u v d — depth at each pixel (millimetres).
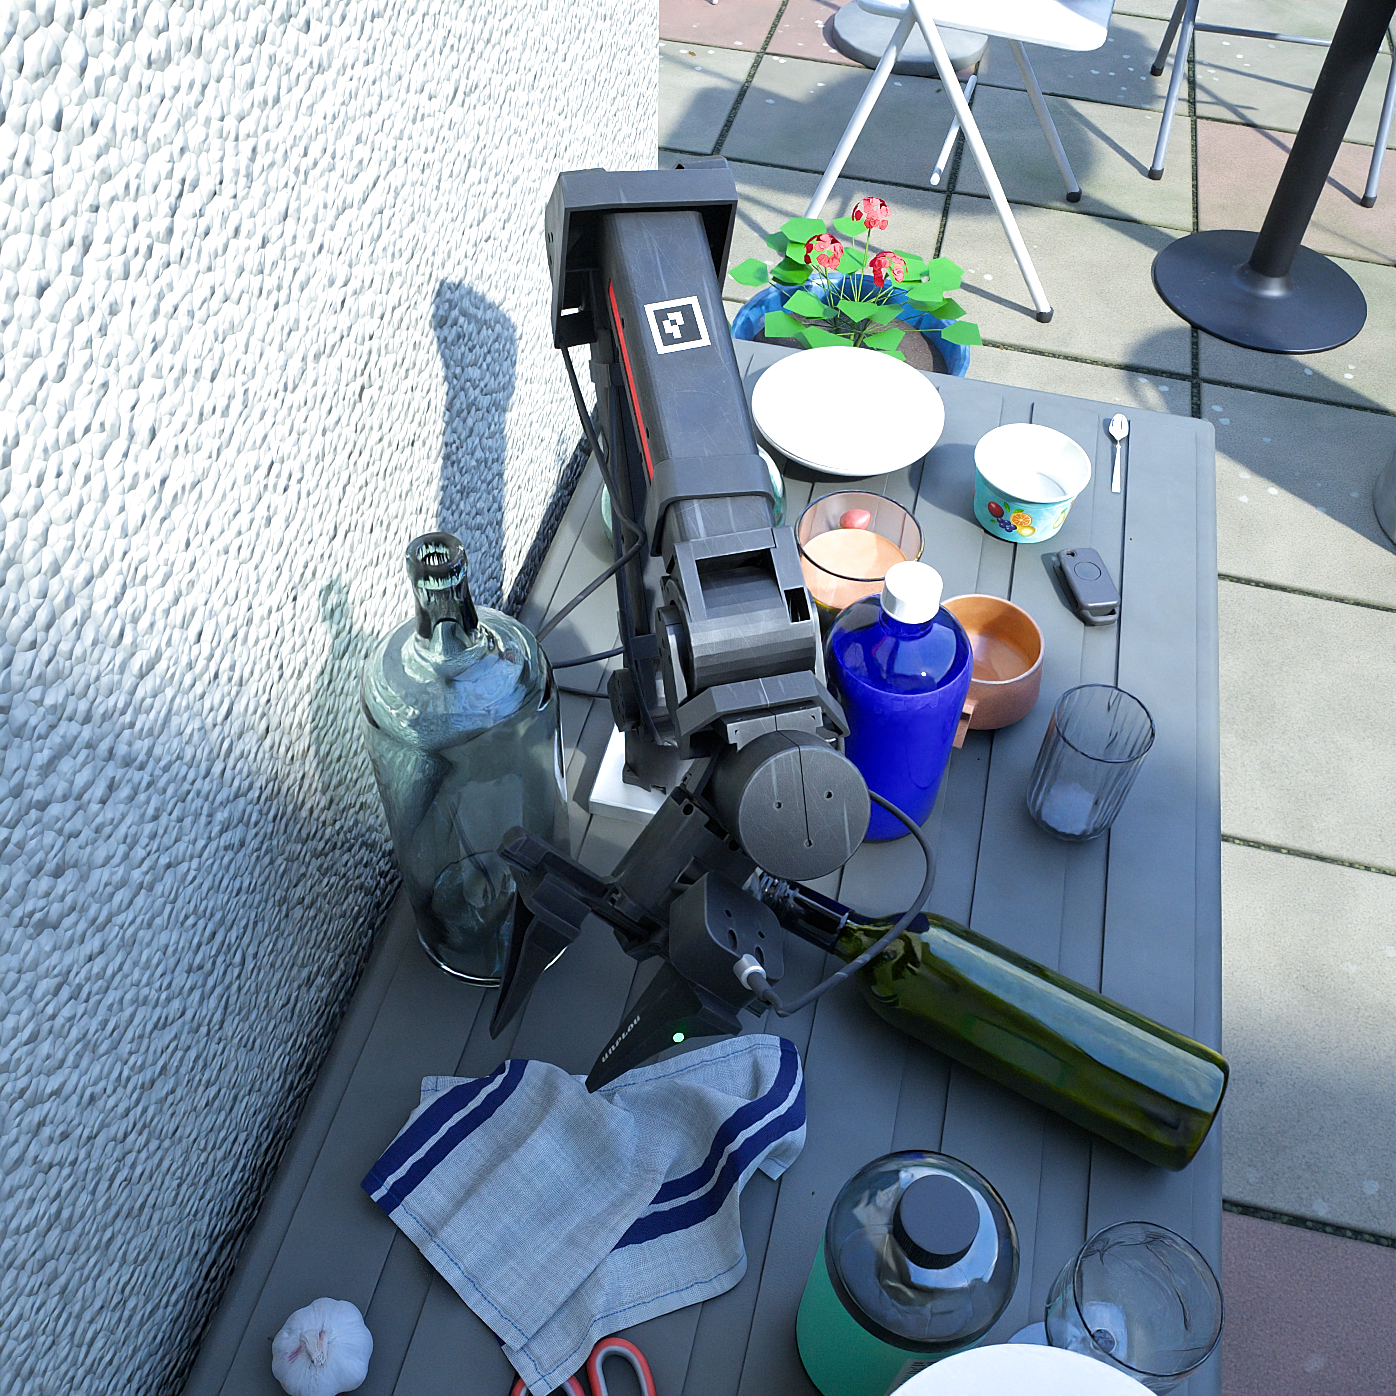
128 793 588
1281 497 2009
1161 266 2374
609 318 745
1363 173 2633
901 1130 799
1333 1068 1431
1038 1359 542
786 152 2602
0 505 465
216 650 642
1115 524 1138
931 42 1989
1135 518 1139
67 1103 587
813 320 1876
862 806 599
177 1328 748
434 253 809
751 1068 815
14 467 468
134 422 536
